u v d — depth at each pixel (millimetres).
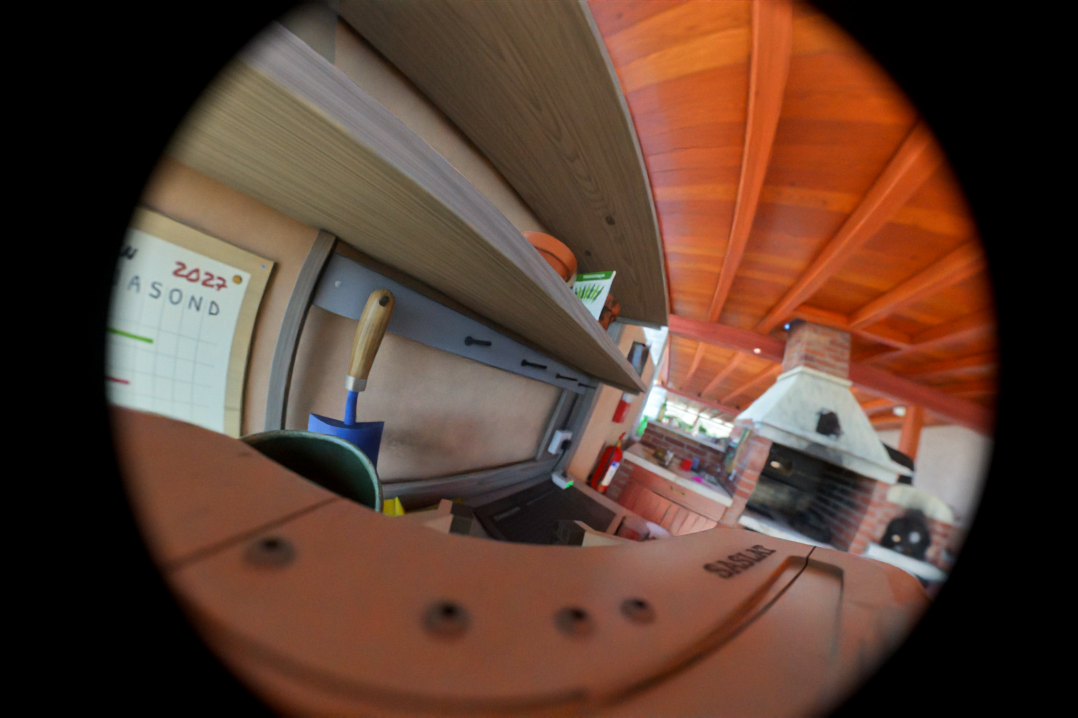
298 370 163
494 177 287
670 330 2370
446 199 67
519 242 105
